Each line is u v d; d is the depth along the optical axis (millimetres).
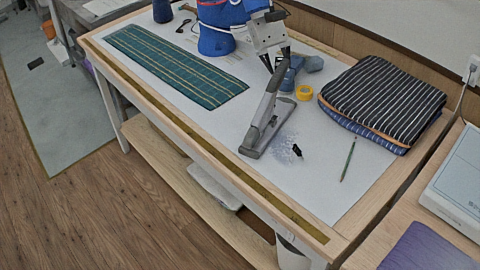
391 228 763
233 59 1302
